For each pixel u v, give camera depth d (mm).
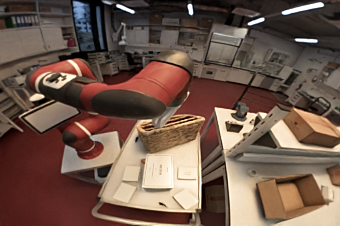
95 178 1047
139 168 565
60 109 452
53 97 183
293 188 488
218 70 4406
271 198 376
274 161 613
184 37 3742
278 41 3374
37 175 984
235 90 4023
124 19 3273
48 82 170
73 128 500
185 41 4066
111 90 145
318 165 628
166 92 169
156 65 174
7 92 1233
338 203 358
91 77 379
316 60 2674
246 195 470
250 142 498
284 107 331
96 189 1053
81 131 519
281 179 454
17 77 1234
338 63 2016
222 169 643
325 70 2509
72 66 292
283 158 571
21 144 1253
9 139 1250
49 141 1430
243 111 941
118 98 145
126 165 593
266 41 3516
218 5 2328
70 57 2206
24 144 1270
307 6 638
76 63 301
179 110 2482
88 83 161
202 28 3339
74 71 303
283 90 4863
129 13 3051
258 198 456
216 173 710
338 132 326
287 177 425
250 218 375
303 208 353
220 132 827
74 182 1057
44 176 1005
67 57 2125
